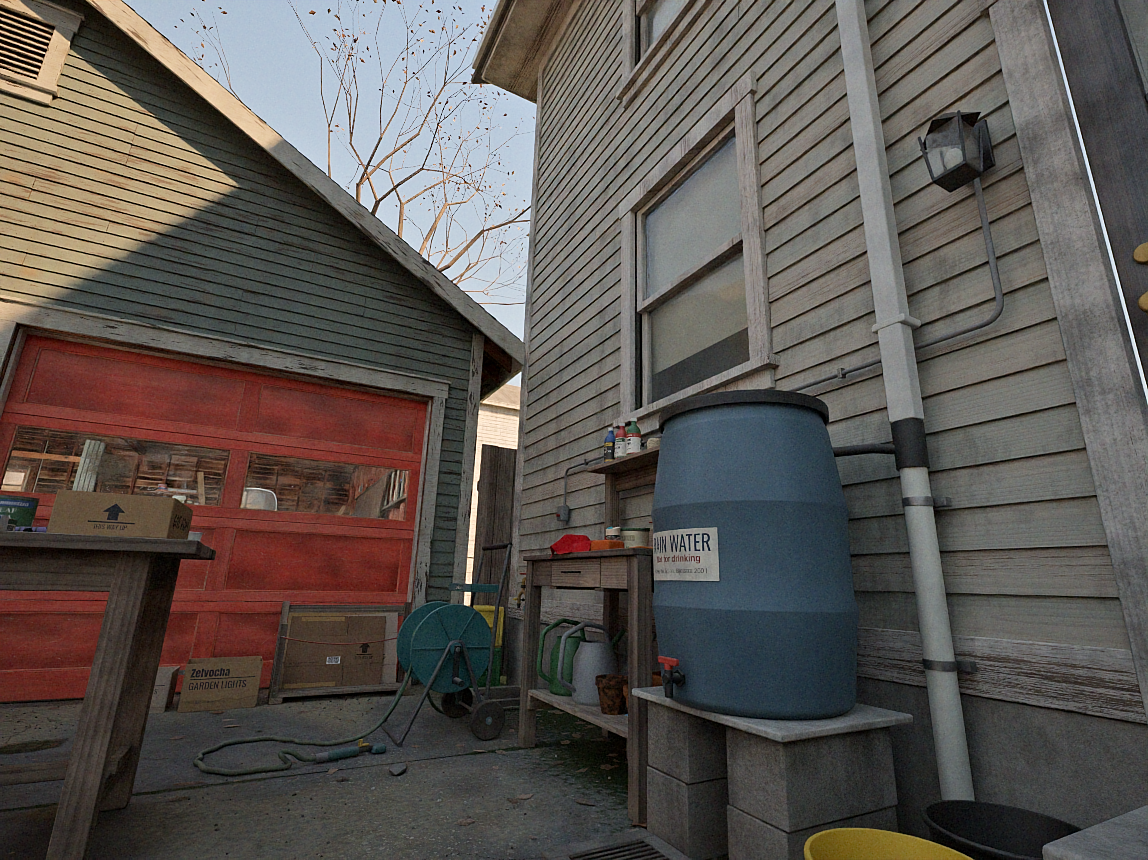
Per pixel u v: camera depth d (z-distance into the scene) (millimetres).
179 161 3991
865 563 1799
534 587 2693
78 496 1500
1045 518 1398
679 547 1578
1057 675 1313
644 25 3863
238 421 3904
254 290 4034
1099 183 1427
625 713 2140
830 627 1434
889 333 1722
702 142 2924
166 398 3741
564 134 4754
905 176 1881
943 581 1521
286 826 1660
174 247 3848
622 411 3186
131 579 1442
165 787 1938
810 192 2233
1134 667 1202
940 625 1477
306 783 2010
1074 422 1376
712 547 1505
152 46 3840
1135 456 1247
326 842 1567
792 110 2389
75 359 3553
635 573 1948
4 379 3299
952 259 1698
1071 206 1425
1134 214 1357
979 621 1489
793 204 2303
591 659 2296
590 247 3967
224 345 3840
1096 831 879
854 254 2004
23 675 3119
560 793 1978
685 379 3580
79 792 1311
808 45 2366
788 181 2350
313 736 2604
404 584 4193
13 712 2897
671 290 3049
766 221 2429
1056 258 1437
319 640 3558
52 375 3480
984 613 1483
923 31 1906
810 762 1317
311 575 3921
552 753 2440
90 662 3272
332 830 1642
